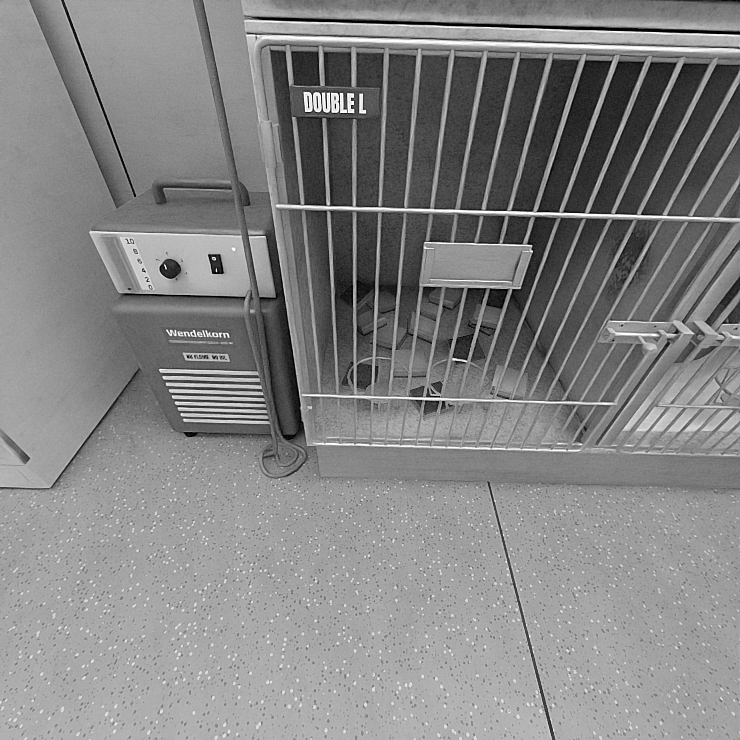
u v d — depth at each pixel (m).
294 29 0.347
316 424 0.801
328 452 0.879
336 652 0.677
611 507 0.906
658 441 0.787
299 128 0.564
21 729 0.593
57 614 0.712
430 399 0.649
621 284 0.696
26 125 0.805
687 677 0.662
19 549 0.800
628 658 0.681
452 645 0.689
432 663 0.669
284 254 0.480
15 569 0.770
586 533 0.856
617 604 0.747
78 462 0.967
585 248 0.817
